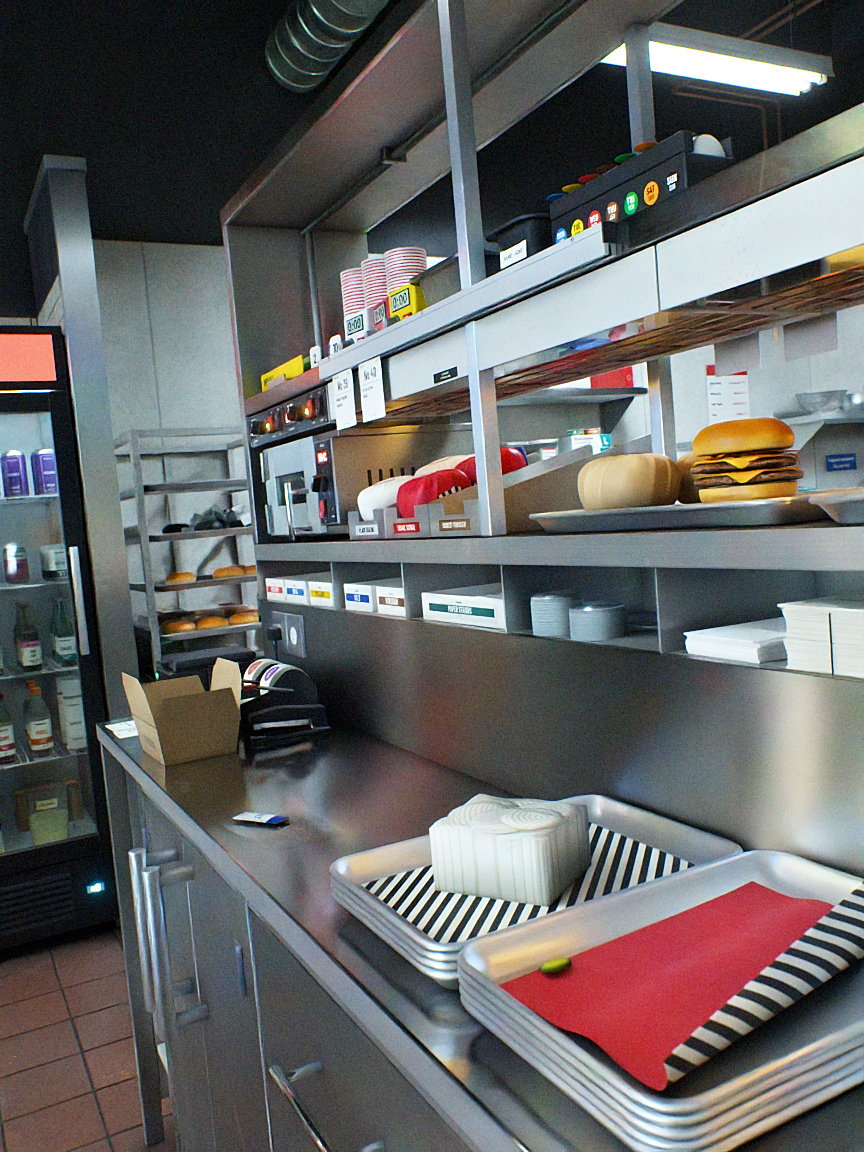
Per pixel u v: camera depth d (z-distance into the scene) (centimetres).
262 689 175.5
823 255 75.6
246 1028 115.3
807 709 81.2
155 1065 204.2
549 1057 59.1
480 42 135.1
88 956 299.6
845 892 77.4
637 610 132.6
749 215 81.6
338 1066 86.5
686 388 504.6
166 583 346.8
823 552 78.0
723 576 100.6
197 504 387.2
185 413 384.1
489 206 446.6
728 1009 58.5
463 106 120.7
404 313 146.8
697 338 118.8
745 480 96.2
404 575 148.1
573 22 131.7
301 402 179.1
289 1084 87.4
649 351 120.4
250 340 208.7
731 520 91.4
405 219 426.8
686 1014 62.8
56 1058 242.0
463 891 87.8
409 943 76.2
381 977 78.6
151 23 374.2
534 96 154.7
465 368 125.6
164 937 130.4
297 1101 84.7
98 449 302.2
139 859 137.6
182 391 383.3
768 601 103.7
